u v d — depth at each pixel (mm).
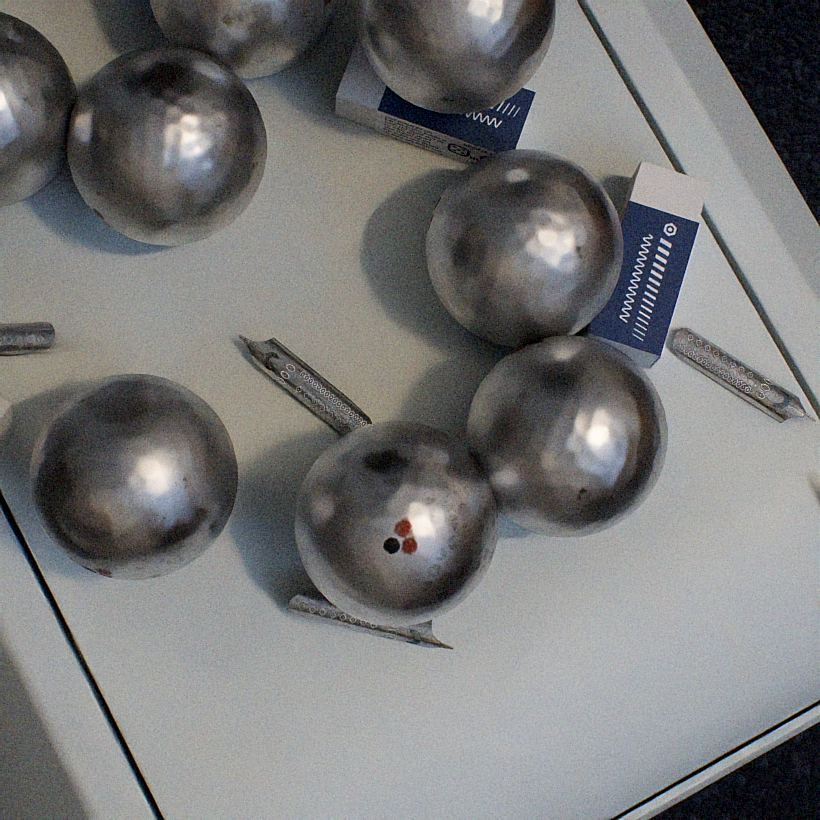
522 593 368
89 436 328
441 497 331
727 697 383
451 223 349
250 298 376
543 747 370
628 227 371
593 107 390
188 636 362
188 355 373
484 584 368
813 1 910
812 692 400
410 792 363
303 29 360
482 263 344
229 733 358
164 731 358
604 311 367
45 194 378
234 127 347
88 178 348
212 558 365
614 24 393
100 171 344
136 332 373
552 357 341
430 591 333
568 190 345
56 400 370
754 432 378
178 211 347
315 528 335
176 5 355
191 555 340
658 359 369
